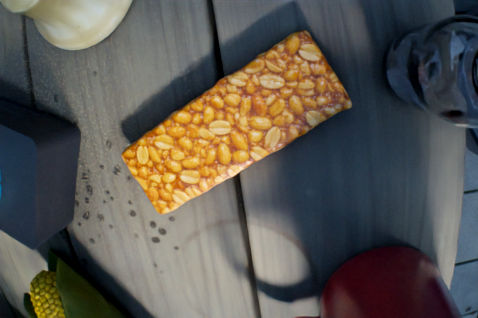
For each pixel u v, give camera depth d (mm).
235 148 166
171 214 201
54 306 182
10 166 166
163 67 181
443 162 162
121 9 170
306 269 192
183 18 172
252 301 206
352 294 152
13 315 277
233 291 206
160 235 206
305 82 152
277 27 164
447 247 171
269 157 180
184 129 169
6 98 208
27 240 177
